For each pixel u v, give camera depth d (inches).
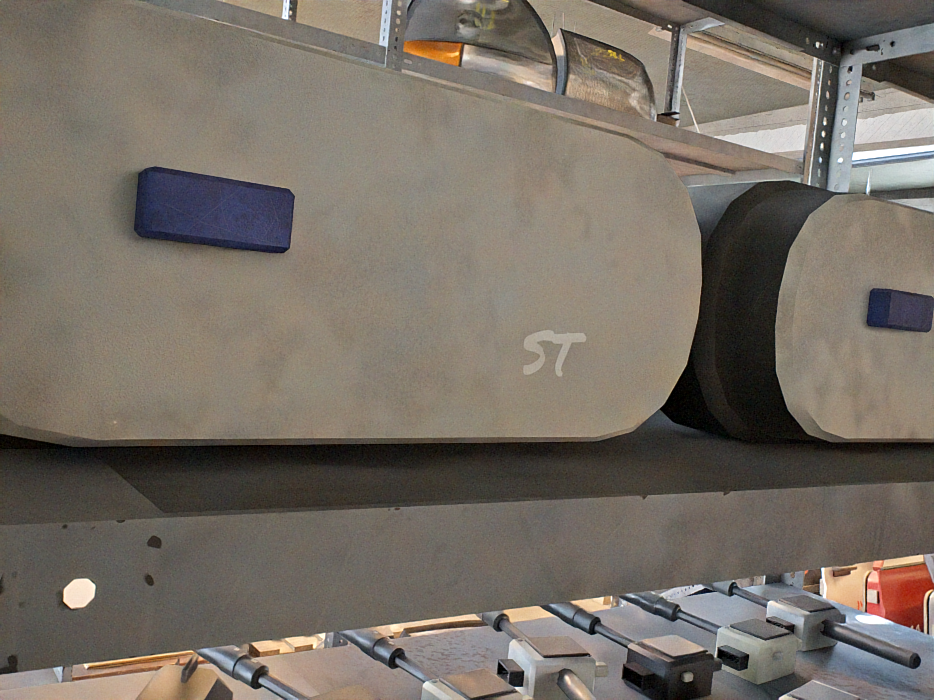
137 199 11.42
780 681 38.66
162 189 11.17
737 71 247.29
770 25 49.07
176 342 11.93
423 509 11.50
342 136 13.06
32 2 10.58
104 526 9.35
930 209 380.57
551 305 15.69
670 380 17.67
